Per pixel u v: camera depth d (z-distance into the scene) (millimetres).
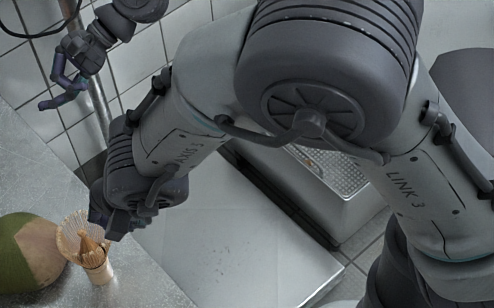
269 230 1834
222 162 1954
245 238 1823
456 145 404
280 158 1756
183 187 539
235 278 1763
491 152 526
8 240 841
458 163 422
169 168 502
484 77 565
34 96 1610
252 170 2039
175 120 445
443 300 519
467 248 461
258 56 342
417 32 372
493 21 598
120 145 537
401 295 932
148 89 1873
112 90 1777
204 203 1884
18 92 1569
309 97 351
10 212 930
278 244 1811
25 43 1500
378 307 996
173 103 436
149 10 866
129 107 1865
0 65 1489
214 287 1751
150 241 1827
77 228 829
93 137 1839
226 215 1862
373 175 431
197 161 502
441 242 470
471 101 554
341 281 1843
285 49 333
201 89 401
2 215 928
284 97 356
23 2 1431
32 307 857
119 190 528
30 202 938
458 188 430
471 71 570
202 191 1905
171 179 531
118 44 1695
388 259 909
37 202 938
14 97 1570
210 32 403
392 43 345
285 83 344
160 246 1818
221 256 1797
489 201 446
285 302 1724
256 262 1785
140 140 497
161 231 1842
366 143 376
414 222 465
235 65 380
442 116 389
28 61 1534
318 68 331
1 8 1405
